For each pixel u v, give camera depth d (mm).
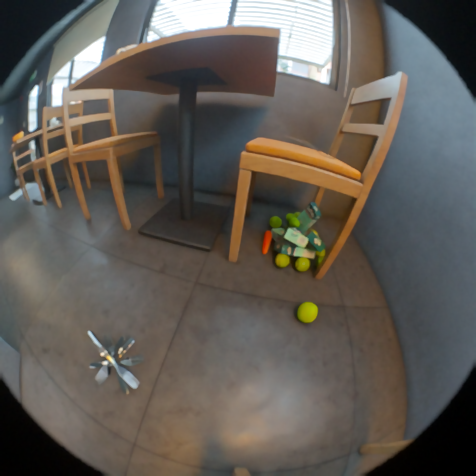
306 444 139
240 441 171
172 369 323
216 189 1220
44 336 222
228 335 432
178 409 232
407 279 433
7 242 402
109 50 508
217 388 299
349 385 273
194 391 283
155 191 1168
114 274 536
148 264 610
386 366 284
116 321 393
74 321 332
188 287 555
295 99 749
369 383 256
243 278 618
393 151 564
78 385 173
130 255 631
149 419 185
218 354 381
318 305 534
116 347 290
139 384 262
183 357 358
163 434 158
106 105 868
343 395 250
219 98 826
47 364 154
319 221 1060
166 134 1015
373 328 430
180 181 715
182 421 205
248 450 145
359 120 704
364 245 828
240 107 846
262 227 915
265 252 721
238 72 386
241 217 547
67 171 1056
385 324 433
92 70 188
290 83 691
